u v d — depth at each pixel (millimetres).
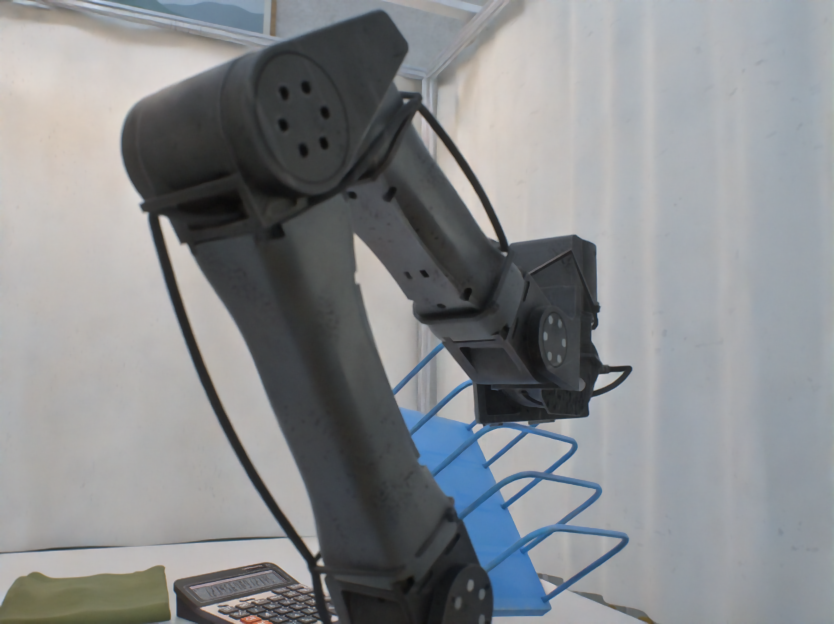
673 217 879
